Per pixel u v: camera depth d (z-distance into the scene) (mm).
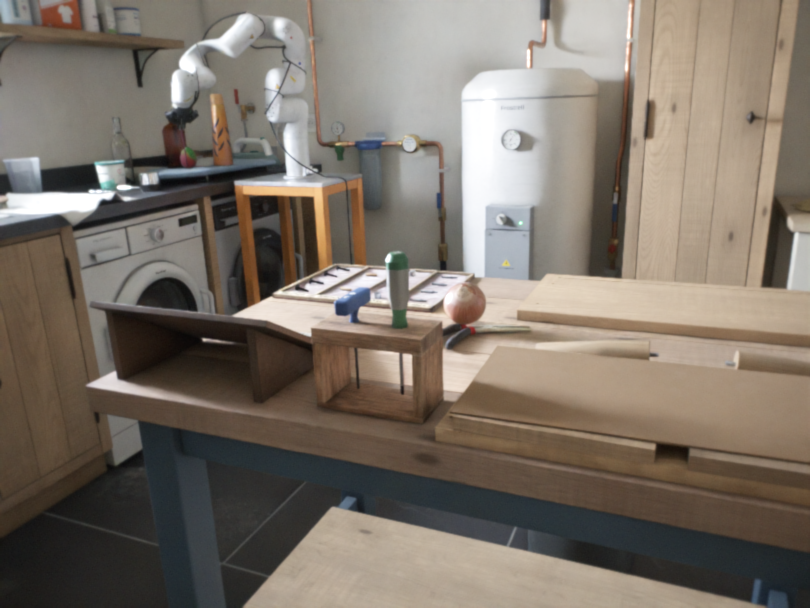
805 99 2471
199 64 2446
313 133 3314
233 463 1052
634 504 727
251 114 3422
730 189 2208
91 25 2629
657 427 755
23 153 2540
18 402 1948
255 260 2801
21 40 2469
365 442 849
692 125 2198
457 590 1398
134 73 2999
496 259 2488
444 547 1534
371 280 1565
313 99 3260
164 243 2455
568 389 861
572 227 2506
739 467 684
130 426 2390
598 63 2711
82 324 2131
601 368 923
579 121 2398
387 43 3033
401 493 937
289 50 2529
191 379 1039
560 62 2767
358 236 2845
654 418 776
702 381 870
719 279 2302
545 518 857
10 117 2480
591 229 2637
